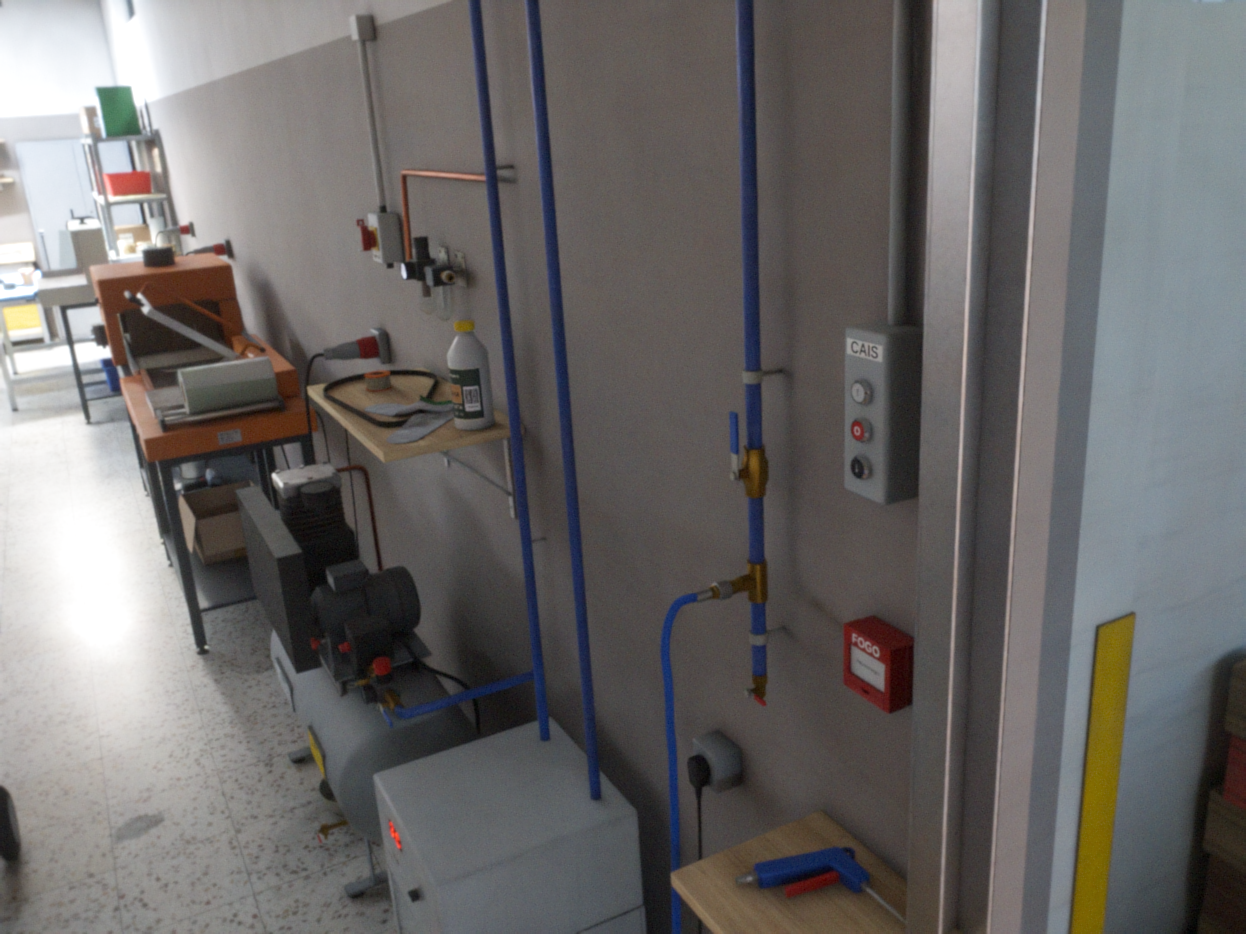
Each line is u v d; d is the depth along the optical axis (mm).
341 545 2953
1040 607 1190
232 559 4344
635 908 2083
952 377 1054
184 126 6424
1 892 2738
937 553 1125
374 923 2554
